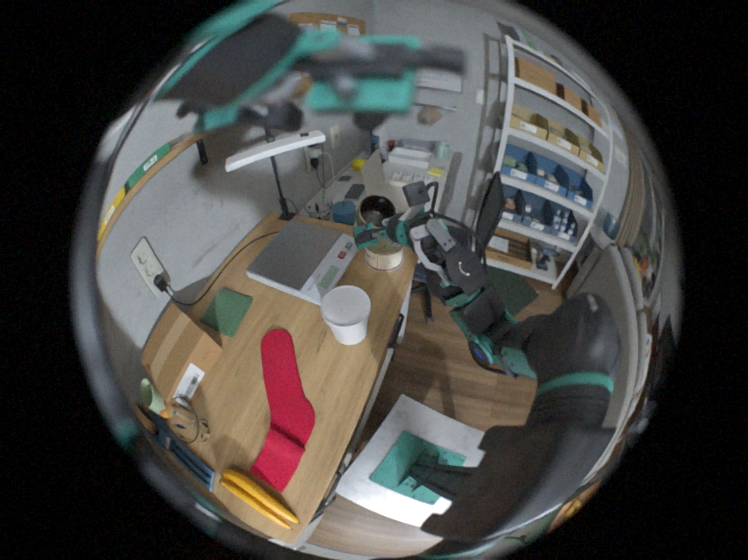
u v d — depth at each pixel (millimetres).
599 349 126
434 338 1466
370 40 70
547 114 1065
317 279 631
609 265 937
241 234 792
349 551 480
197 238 599
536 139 989
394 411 771
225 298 607
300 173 1024
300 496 308
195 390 426
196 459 293
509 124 1032
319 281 629
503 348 300
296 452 364
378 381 1127
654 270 1224
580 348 141
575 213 1496
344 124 1232
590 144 951
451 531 79
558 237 1393
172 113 308
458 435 697
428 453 649
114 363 235
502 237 1862
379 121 122
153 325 465
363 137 1527
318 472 353
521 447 115
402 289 641
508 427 166
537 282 1728
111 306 273
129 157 216
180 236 531
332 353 529
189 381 407
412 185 377
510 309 1525
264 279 630
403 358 1388
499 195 883
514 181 1244
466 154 1597
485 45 847
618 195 1092
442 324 1527
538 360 188
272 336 546
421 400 1219
